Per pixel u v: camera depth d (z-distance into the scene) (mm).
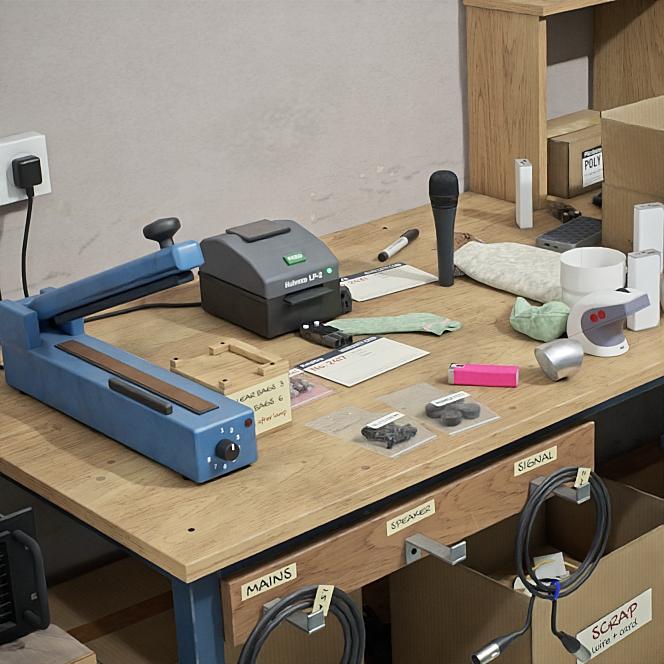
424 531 2057
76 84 2477
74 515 1957
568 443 2201
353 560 1987
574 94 3201
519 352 2307
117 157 2555
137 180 2589
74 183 2516
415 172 2975
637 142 2568
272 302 2373
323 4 2746
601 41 3161
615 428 3539
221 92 2654
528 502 2101
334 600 1903
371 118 2875
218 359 2122
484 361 2282
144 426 2013
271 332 2386
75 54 2463
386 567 2028
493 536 2800
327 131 2817
